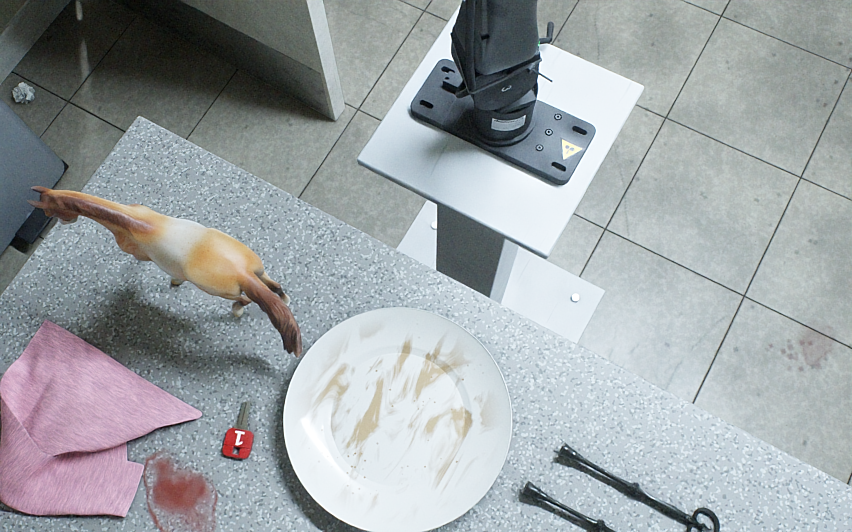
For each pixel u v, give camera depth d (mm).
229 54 1778
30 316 698
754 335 1564
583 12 1834
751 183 1670
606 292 1611
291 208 717
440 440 635
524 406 646
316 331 677
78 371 670
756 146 1697
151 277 703
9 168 1576
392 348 660
